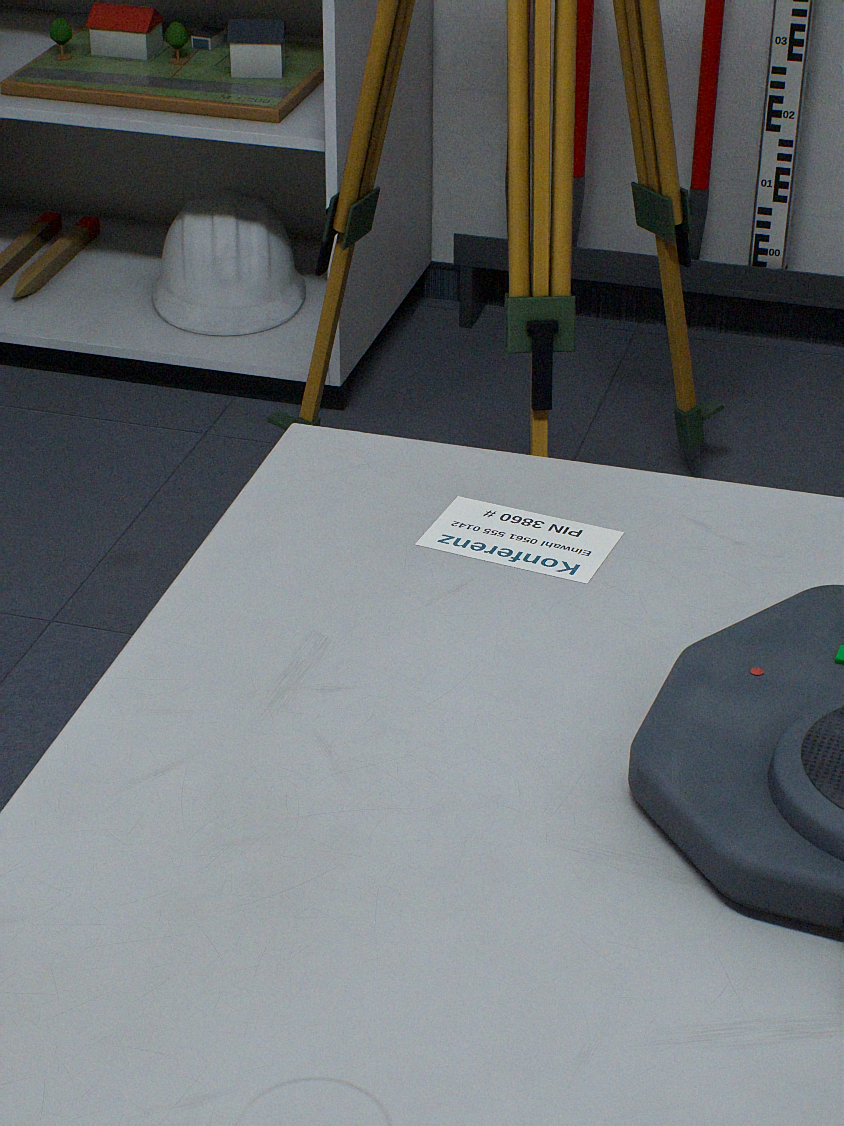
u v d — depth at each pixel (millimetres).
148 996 842
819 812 880
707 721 957
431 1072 807
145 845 925
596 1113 789
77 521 2670
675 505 1192
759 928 880
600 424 2914
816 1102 795
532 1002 840
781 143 2939
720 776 921
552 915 886
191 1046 818
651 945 870
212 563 1134
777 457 2832
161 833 932
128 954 864
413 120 3039
